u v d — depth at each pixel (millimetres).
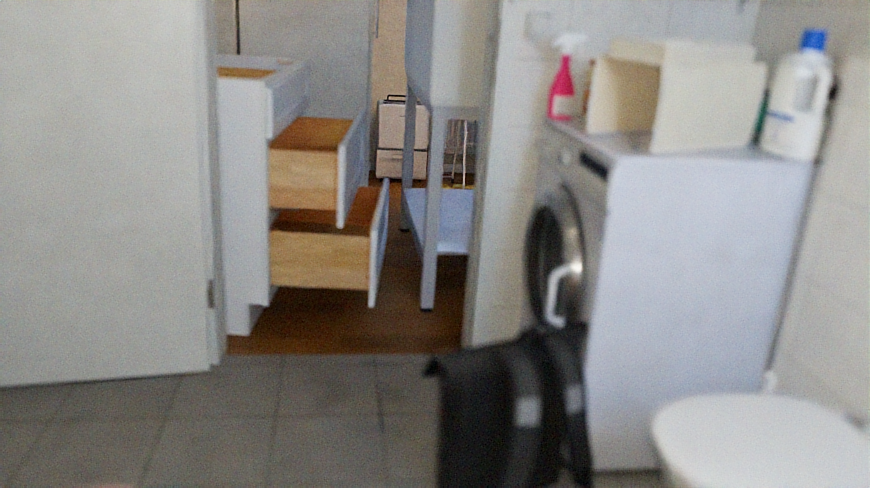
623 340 1763
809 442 1285
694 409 1370
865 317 1483
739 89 1729
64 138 1921
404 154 3561
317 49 3208
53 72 1862
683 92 1639
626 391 1814
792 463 1222
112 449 1869
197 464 1834
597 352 1764
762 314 1790
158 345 2184
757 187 1671
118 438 1915
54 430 1930
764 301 1778
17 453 1830
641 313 1744
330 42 3206
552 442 1781
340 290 2941
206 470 1814
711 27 2167
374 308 2797
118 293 2098
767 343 1822
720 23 2167
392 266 3233
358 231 3035
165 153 2003
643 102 1899
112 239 2043
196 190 2060
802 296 1681
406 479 1830
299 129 2984
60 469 1782
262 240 2402
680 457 1226
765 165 1655
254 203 2359
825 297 1603
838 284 1563
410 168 3588
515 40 2094
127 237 2052
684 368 1814
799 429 1323
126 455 1850
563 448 1932
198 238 2107
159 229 2068
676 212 1665
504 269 2346
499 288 2367
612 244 1671
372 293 2476
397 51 4693
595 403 1814
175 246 2097
